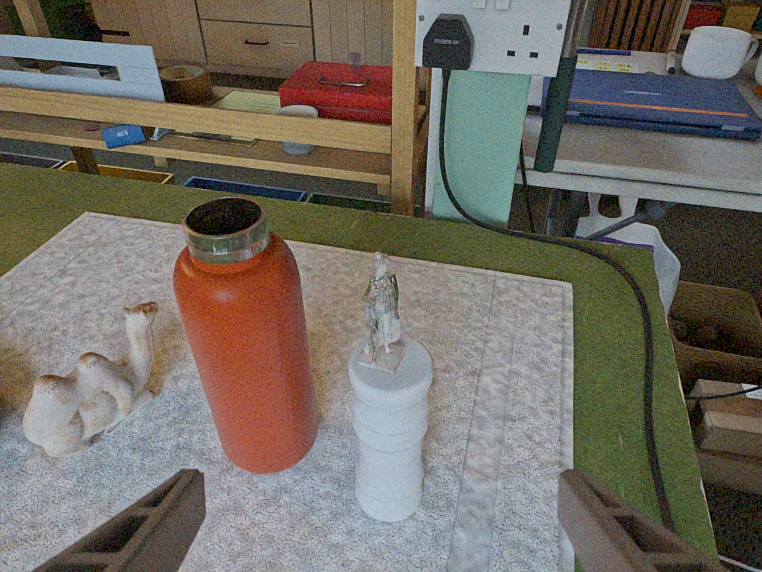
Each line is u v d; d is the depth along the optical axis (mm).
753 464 1133
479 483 403
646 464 420
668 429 445
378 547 366
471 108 625
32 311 549
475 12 530
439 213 722
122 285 582
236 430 364
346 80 930
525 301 564
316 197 1646
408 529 375
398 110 762
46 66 1170
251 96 1080
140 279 591
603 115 863
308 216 699
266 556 361
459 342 517
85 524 377
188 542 108
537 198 2185
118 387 418
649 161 779
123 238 652
